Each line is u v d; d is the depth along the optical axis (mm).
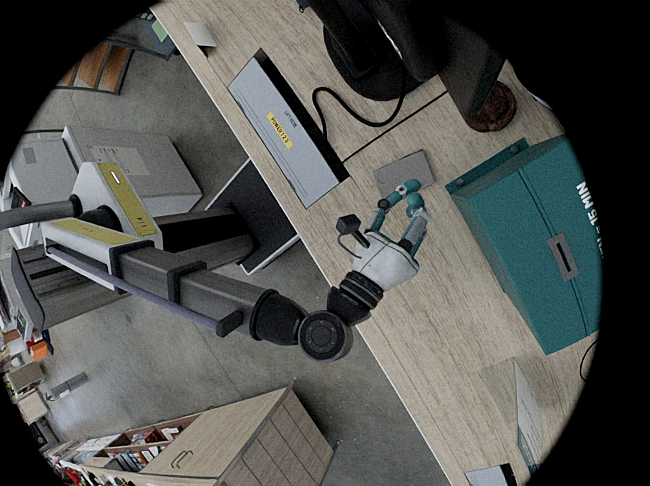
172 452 1942
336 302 357
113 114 2069
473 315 498
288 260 1736
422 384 586
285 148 565
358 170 514
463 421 567
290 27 480
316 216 580
